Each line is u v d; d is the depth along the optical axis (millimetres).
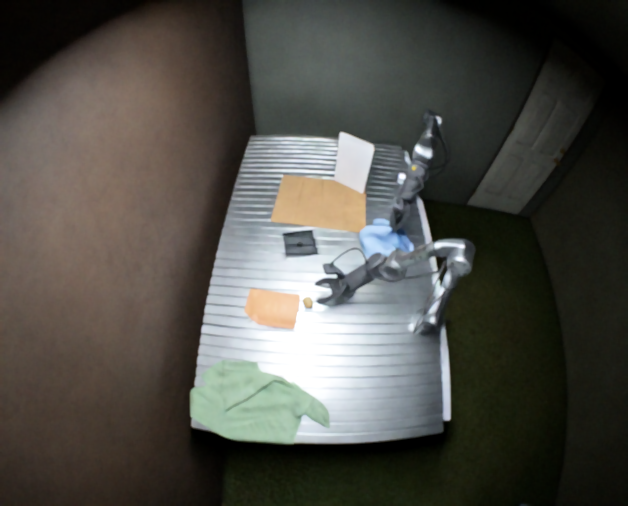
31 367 252
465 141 1813
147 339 714
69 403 333
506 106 1417
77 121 346
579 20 359
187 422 939
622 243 1042
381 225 1128
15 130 190
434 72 1358
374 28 1160
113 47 359
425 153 821
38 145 258
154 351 751
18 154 214
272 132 1960
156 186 734
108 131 458
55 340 335
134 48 435
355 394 846
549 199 2089
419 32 1124
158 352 777
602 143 1135
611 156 1054
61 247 367
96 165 445
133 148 577
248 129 1733
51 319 331
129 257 627
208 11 725
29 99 196
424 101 1580
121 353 570
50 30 157
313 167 1370
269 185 1300
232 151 1461
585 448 872
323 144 1480
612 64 518
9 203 216
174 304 914
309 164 1381
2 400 151
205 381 843
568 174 1726
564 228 1865
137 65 478
